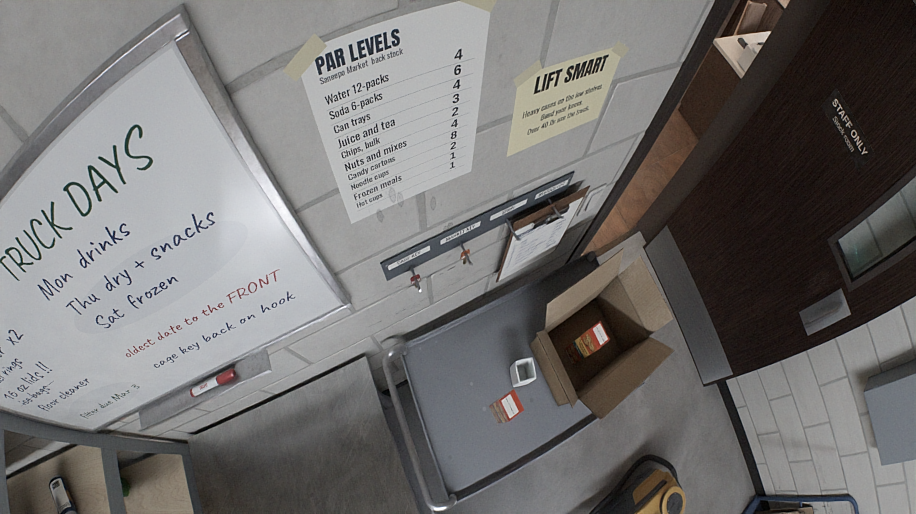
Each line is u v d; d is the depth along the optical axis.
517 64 0.434
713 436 1.779
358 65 0.328
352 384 1.041
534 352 1.099
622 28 0.455
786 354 1.213
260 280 0.503
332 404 1.015
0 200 0.140
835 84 0.716
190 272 0.400
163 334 0.462
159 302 0.403
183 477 0.894
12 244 0.176
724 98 2.233
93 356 0.384
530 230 0.848
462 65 0.393
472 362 1.107
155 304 0.400
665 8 0.450
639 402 1.878
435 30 0.338
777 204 1.143
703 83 2.387
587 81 0.524
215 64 0.244
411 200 0.571
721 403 1.854
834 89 0.727
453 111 0.450
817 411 1.116
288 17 0.253
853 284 0.803
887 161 0.572
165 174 0.276
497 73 0.432
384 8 0.293
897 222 0.610
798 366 1.234
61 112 0.156
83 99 0.166
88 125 0.185
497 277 1.027
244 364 0.673
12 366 0.256
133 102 0.205
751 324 1.429
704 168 1.583
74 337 0.328
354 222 0.536
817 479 1.101
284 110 0.324
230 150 0.307
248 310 0.549
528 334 1.143
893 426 0.604
